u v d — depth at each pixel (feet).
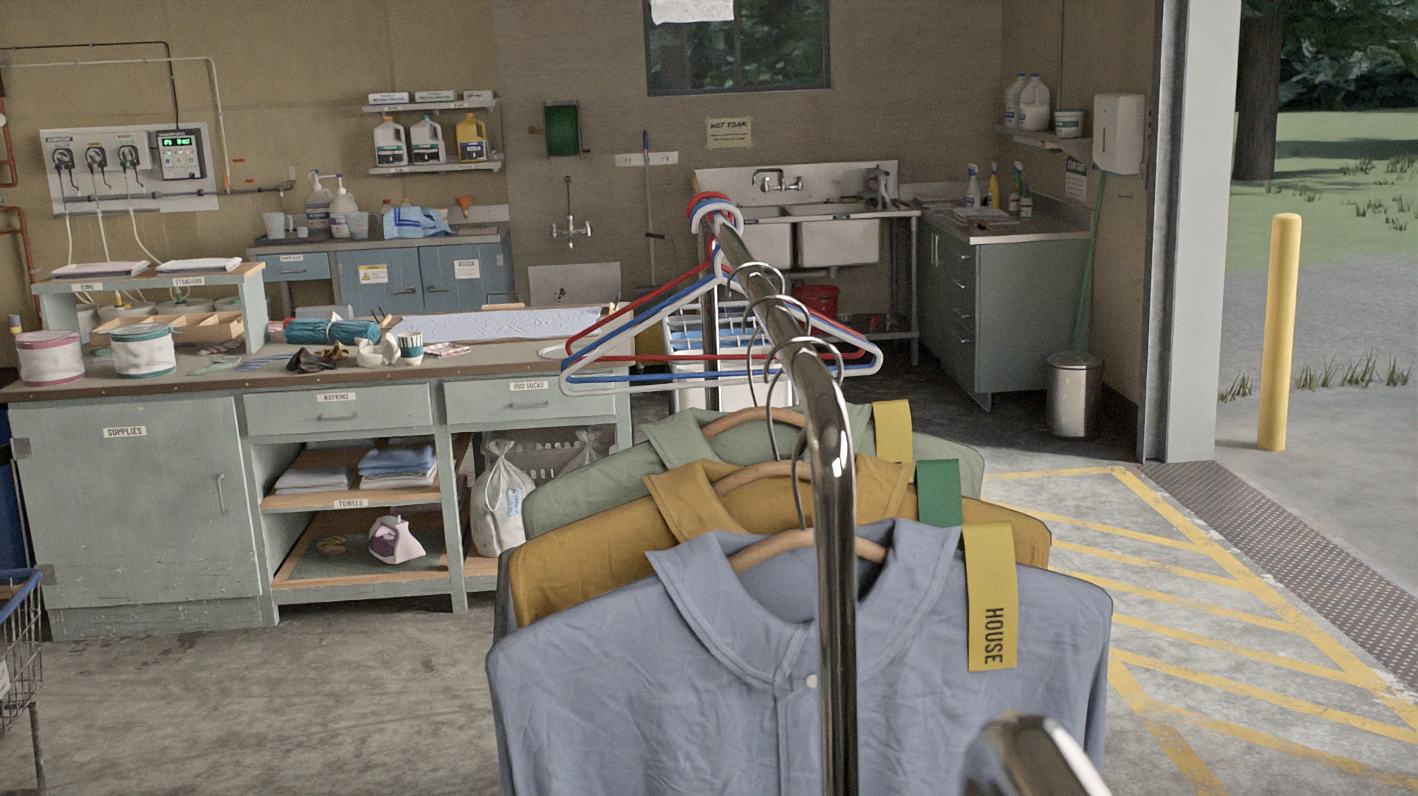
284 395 13.218
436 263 22.791
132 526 13.439
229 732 11.699
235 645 13.478
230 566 13.628
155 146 23.873
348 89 23.880
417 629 13.670
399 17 23.625
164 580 13.614
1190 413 17.765
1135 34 18.141
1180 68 16.691
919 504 3.269
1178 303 17.348
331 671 12.800
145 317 15.789
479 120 24.196
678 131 24.534
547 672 2.756
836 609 2.374
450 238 22.684
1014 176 24.232
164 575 13.600
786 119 24.626
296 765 11.093
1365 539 14.966
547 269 24.982
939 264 22.564
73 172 23.634
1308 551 14.676
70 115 23.615
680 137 24.565
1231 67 16.591
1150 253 17.235
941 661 2.853
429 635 13.513
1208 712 11.305
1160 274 17.499
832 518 2.329
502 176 24.489
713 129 24.568
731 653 2.754
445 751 11.213
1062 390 18.919
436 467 14.323
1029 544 3.311
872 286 25.582
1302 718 11.139
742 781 2.843
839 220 23.185
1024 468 17.961
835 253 23.333
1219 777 10.312
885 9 24.242
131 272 14.062
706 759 2.816
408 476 13.864
